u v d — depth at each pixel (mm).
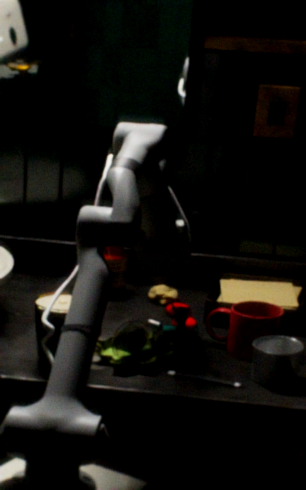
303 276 2157
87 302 1477
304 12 1969
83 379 1435
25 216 2215
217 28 2003
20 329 1970
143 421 1806
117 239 1528
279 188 2112
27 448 1393
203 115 2073
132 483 1475
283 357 1772
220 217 2154
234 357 1902
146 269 1855
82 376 1435
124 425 1821
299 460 1788
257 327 1866
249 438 1797
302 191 2107
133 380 1796
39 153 2152
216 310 1918
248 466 1820
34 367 1824
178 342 1951
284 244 2158
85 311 1471
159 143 1672
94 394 1774
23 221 2218
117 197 1538
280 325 1890
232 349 1903
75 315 1470
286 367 1782
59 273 2230
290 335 2006
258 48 2006
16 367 1820
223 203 2141
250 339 1877
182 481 1851
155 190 1734
